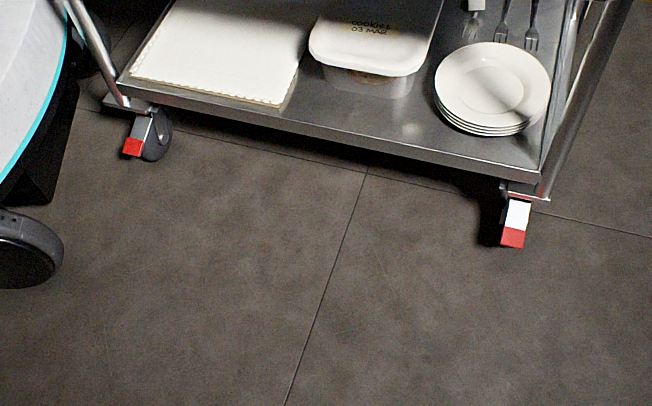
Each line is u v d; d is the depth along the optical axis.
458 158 0.842
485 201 1.025
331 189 1.059
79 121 1.185
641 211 0.995
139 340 0.932
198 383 0.890
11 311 0.974
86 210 1.070
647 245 0.961
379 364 0.887
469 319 0.915
